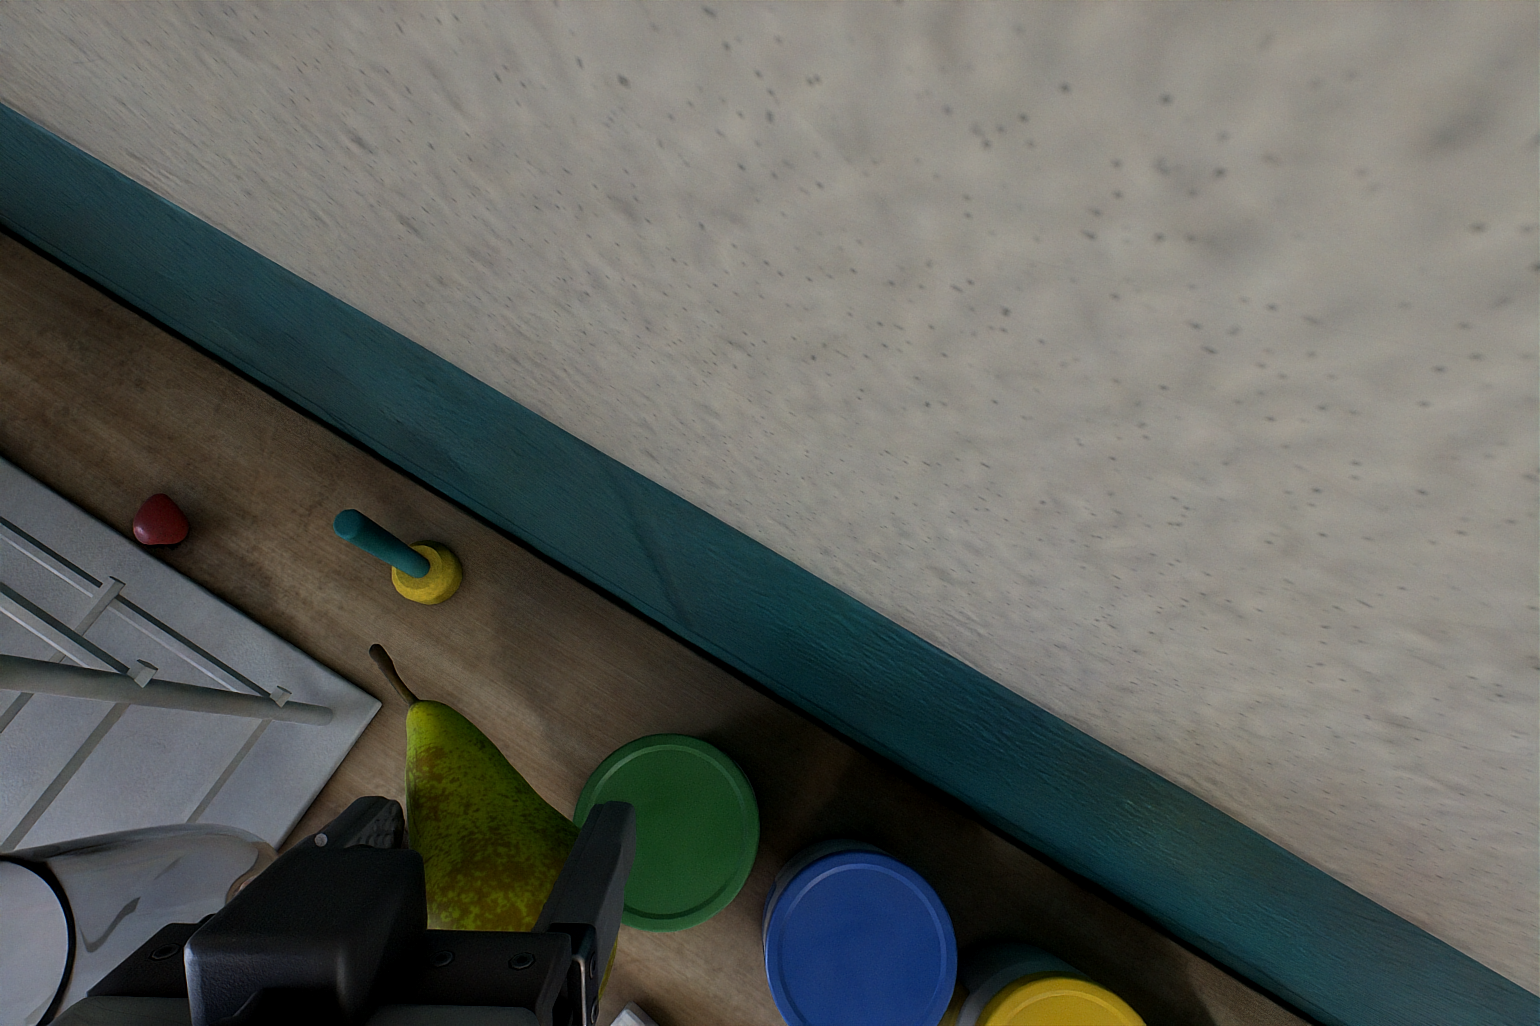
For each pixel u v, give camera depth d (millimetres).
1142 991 410
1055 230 59
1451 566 67
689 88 67
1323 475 66
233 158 146
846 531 143
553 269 113
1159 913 379
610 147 80
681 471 166
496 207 105
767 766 435
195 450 473
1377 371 54
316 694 432
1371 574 74
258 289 240
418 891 149
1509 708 80
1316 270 50
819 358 94
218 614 442
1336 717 103
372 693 439
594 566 389
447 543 463
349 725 428
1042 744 205
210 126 138
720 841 351
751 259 84
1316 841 152
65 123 191
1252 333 57
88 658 301
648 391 135
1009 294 67
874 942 342
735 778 357
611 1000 402
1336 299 51
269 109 118
